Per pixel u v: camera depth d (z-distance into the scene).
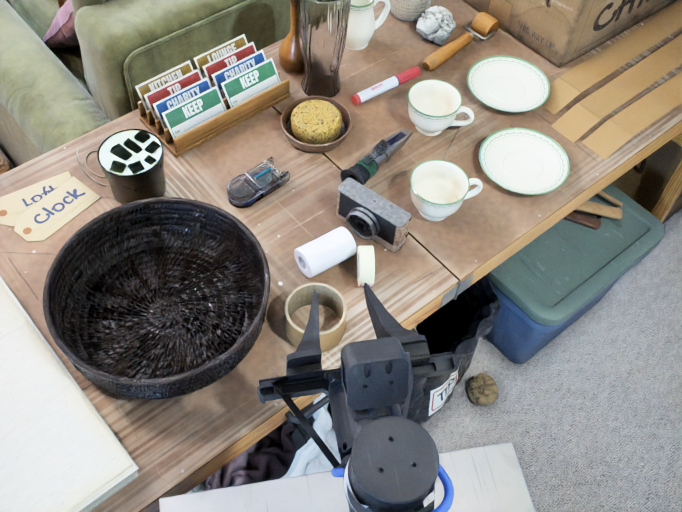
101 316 1.010
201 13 1.334
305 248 1.039
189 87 1.197
